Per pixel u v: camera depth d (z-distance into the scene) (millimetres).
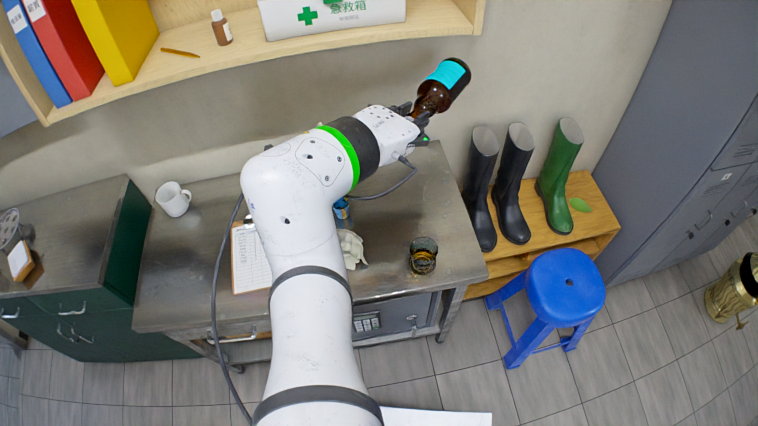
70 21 489
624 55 1004
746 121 679
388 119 592
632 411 1284
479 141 1201
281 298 407
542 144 1313
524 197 1414
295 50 613
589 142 1349
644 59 1023
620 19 889
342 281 445
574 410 1328
